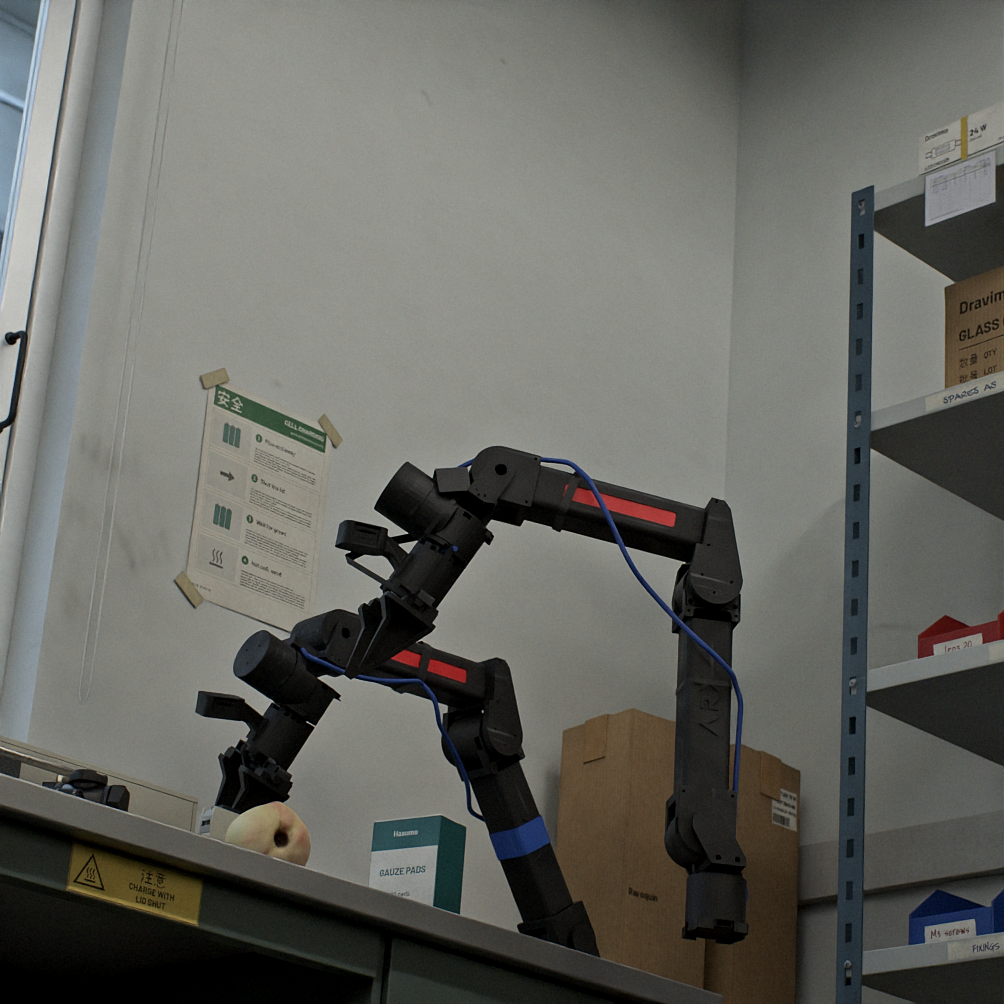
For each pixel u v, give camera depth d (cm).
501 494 274.9
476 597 361.9
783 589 392.3
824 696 379.9
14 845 229.0
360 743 339.9
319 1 366.1
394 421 358.0
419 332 365.6
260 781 291.0
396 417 358.4
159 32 342.5
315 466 345.0
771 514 399.1
